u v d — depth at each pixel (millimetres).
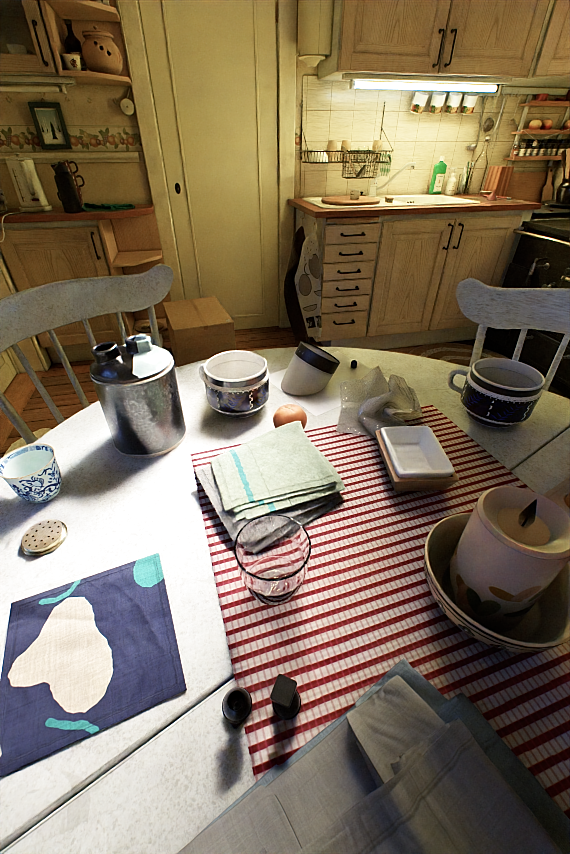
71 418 745
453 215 2231
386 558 489
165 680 377
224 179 2370
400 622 423
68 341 2398
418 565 481
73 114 2039
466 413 755
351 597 447
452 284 2482
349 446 670
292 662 390
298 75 2154
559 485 571
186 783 318
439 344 2755
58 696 366
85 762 329
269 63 2098
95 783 318
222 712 358
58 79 1742
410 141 2468
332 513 549
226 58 2047
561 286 2117
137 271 2538
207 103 2138
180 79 2055
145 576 468
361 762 318
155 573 471
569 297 828
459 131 2498
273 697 332
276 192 2477
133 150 2184
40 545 495
